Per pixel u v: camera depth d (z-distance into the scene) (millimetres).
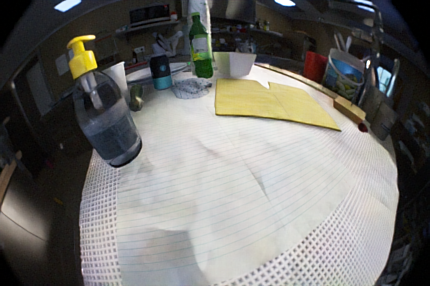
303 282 53
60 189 979
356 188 104
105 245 77
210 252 84
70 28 576
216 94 283
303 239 82
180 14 1193
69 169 1238
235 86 330
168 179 134
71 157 1382
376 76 159
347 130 200
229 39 1973
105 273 57
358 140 175
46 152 1382
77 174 1185
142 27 1017
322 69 461
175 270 72
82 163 1328
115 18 943
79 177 1154
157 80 319
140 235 90
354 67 254
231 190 124
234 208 110
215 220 103
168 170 143
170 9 1227
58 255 323
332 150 157
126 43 1333
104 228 89
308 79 496
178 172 141
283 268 68
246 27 1724
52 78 867
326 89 404
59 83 1019
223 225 100
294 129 194
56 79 937
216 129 194
